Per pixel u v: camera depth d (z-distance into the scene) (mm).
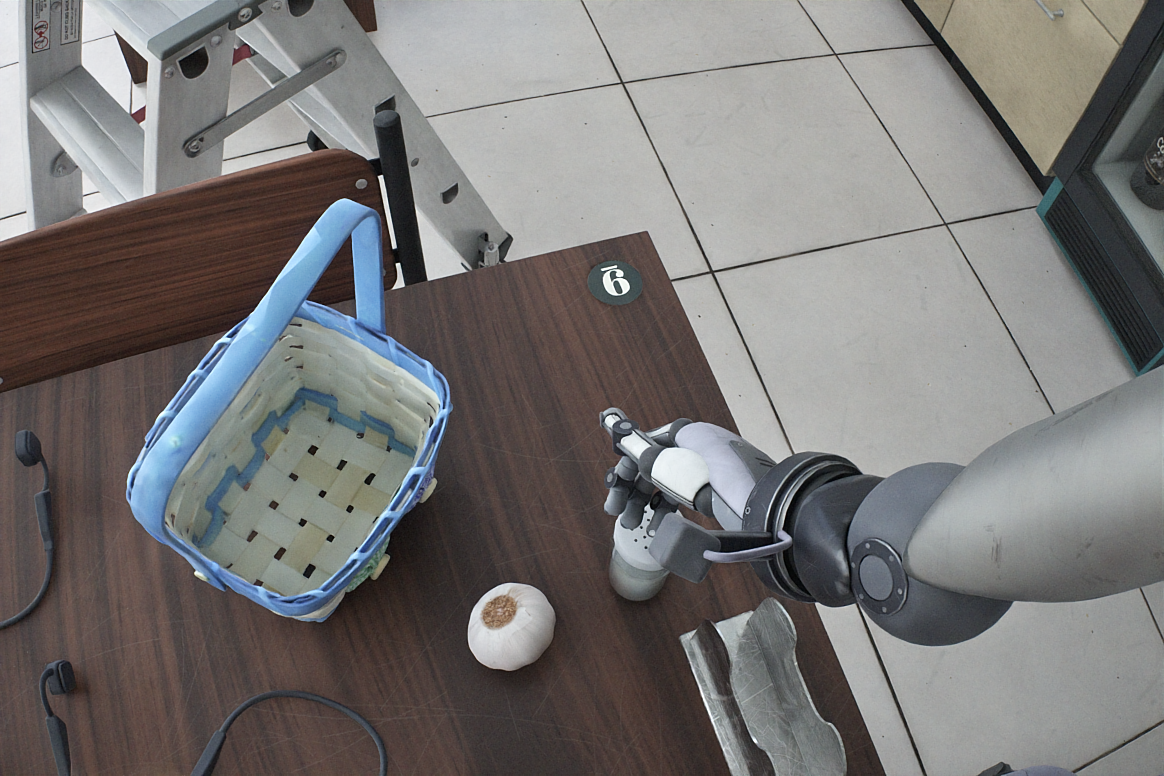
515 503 655
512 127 1858
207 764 523
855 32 2093
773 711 587
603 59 1978
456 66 1942
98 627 587
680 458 445
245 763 552
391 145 721
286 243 760
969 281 1736
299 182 720
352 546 624
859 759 577
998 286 1735
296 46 975
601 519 653
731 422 697
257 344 443
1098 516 241
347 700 579
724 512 419
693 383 712
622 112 1897
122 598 599
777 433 1546
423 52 1961
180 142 938
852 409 1577
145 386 683
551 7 2060
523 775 563
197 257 736
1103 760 1283
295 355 630
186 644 588
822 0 2147
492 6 2052
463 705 583
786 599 631
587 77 1945
